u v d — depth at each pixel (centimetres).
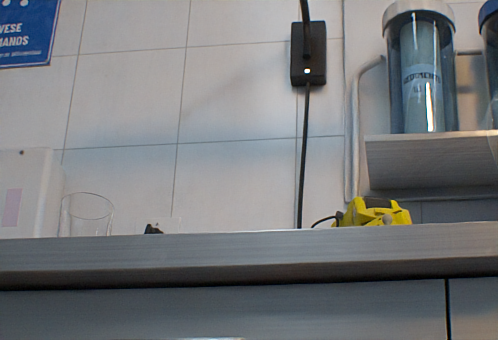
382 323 104.2
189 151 187.1
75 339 108.1
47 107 196.5
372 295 105.9
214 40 198.6
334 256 105.3
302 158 180.7
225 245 107.6
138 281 109.7
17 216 174.0
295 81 189.1
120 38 202.2
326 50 192.9
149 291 109.6
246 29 198.8
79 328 108.6
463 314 103.4
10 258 110.4
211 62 196.1
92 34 203.7
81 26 205.1
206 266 106.8
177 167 185.8
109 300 109.8
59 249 110.1
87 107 195.1
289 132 186.1
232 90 192.3
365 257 104.7
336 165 181.4
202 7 203.0
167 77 195.9
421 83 173.8
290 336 105.0
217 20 200.9
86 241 110.1
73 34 204.4
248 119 188.7
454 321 103.2
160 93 194.3
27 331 109.3
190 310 107.9
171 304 108.6
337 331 104.5
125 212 182.8
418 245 104.5
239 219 178.9
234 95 191.7
